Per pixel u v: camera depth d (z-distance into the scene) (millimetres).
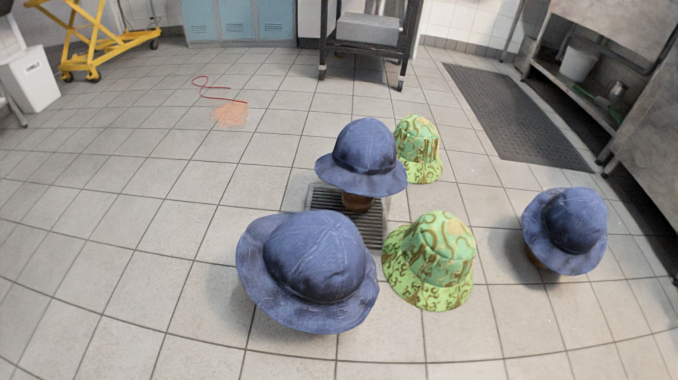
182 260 663
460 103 1420
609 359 508
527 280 684
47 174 836
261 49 1841
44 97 1206
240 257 484
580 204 547
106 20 1963
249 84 1405
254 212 797
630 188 1038
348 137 654
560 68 1586
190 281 625
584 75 1465
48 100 1241
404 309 622
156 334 521
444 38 2136
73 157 918
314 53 1809
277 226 489
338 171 660
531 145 1185
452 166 1016
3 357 386
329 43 1325
